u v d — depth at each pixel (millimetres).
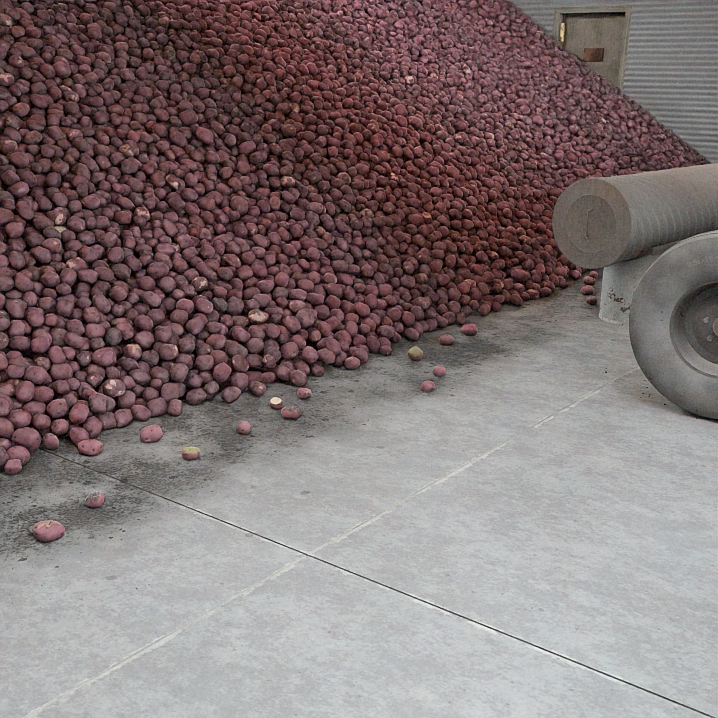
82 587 2625
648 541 2930
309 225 5380
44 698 2166
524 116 8394
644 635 2441
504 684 2237
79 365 3966
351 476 3364
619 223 4927
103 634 2410
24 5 5673
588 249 5081
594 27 12476
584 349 4951
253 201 5315
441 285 5569
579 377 4495
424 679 2250
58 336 3929
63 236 4379
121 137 5166
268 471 3395
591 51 12523
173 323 4260
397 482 3320
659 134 10215
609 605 2575
